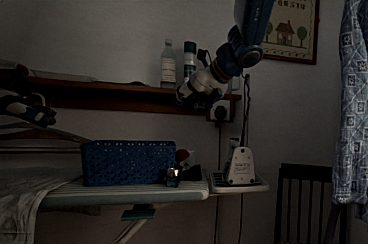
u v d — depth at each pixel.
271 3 0.452
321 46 1.414
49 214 1.094
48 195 0.629
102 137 1.129
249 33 0.495
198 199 0.729
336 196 0.627
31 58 1.040
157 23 1.160
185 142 1.237
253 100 1.321
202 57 0.641
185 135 1.234
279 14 1.321
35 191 0.623
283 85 1.365
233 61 0.562
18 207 0.591
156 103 1.168
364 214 0.647
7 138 0.984
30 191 0.624
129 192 0.685
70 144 1.094
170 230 1.248
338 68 1.456
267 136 1.360
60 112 1.075
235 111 1.297
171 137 1.216
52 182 0.732
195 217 1.280
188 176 0.834
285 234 1.438
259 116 1.338
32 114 0.677
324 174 1.280
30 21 1.034
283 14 1.328
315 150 1.454
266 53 1.317
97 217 1.147
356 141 0.620
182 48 1.200
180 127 1.224
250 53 0.541
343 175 0.614
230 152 0.988
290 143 1.404
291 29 1.347
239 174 0.800
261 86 1.329
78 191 0.666
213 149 1.279
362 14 0.613
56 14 1.051
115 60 1.121
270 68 1.336
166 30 1.174
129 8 1.121
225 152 1.298
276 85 1.353
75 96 1.070
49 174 0.835
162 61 1.080
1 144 1.039
